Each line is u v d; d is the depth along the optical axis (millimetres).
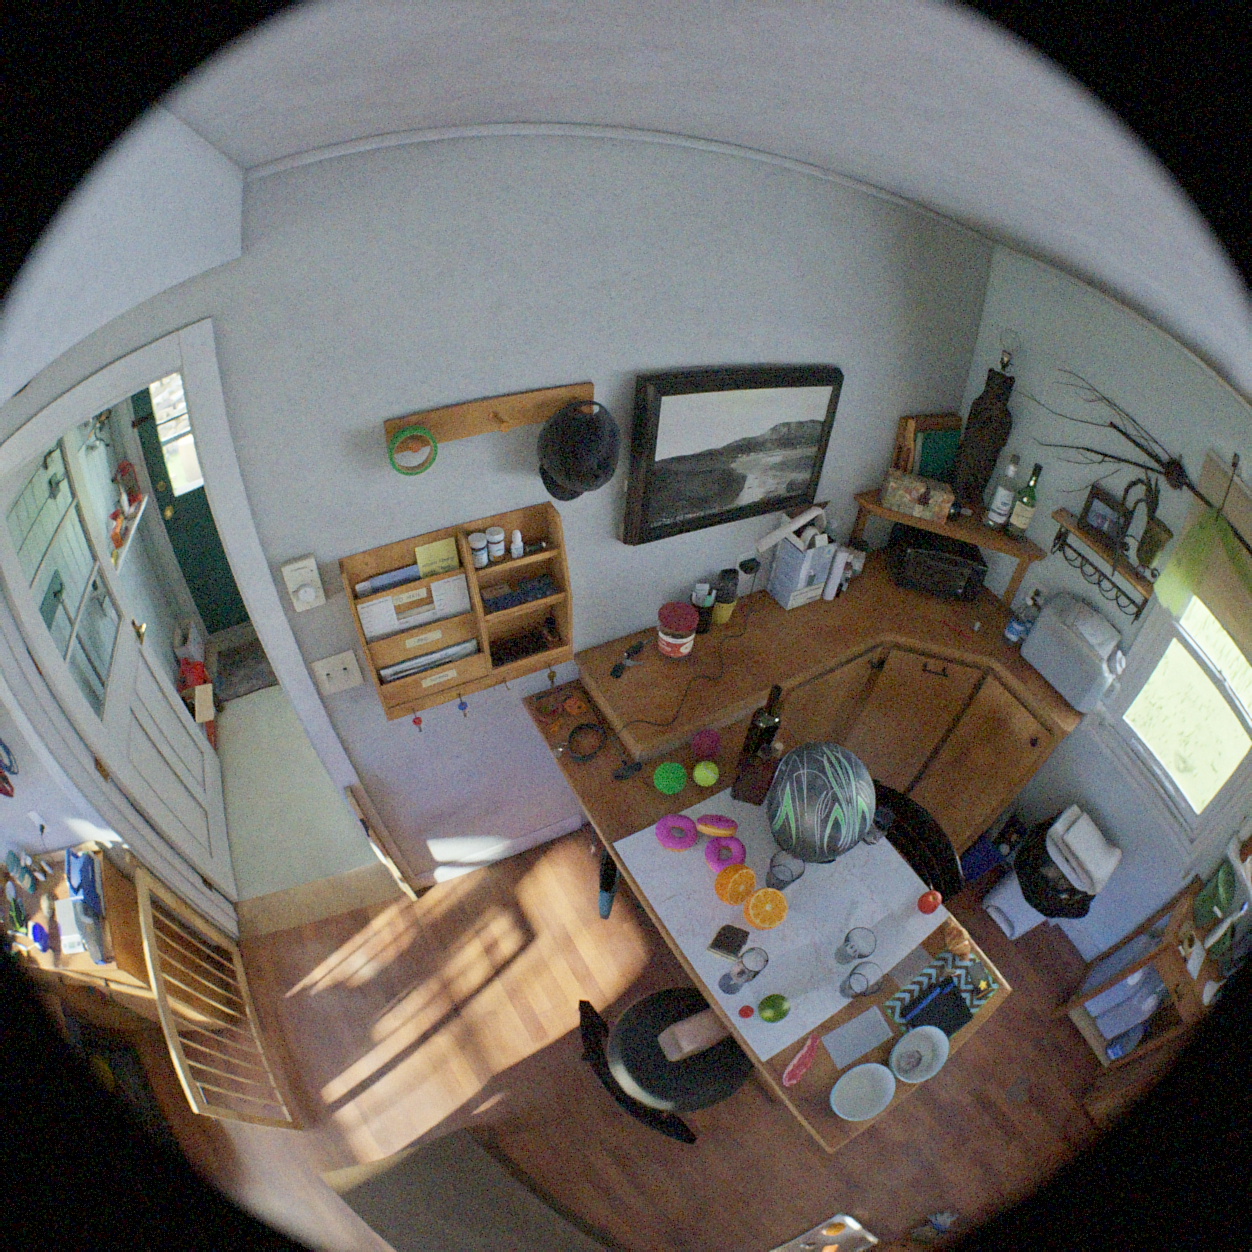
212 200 355
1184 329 601
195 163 238
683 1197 1122
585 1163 1245
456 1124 1314
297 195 617
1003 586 1989
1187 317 462
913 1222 767
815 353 1411
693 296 1142
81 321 125
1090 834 1580
